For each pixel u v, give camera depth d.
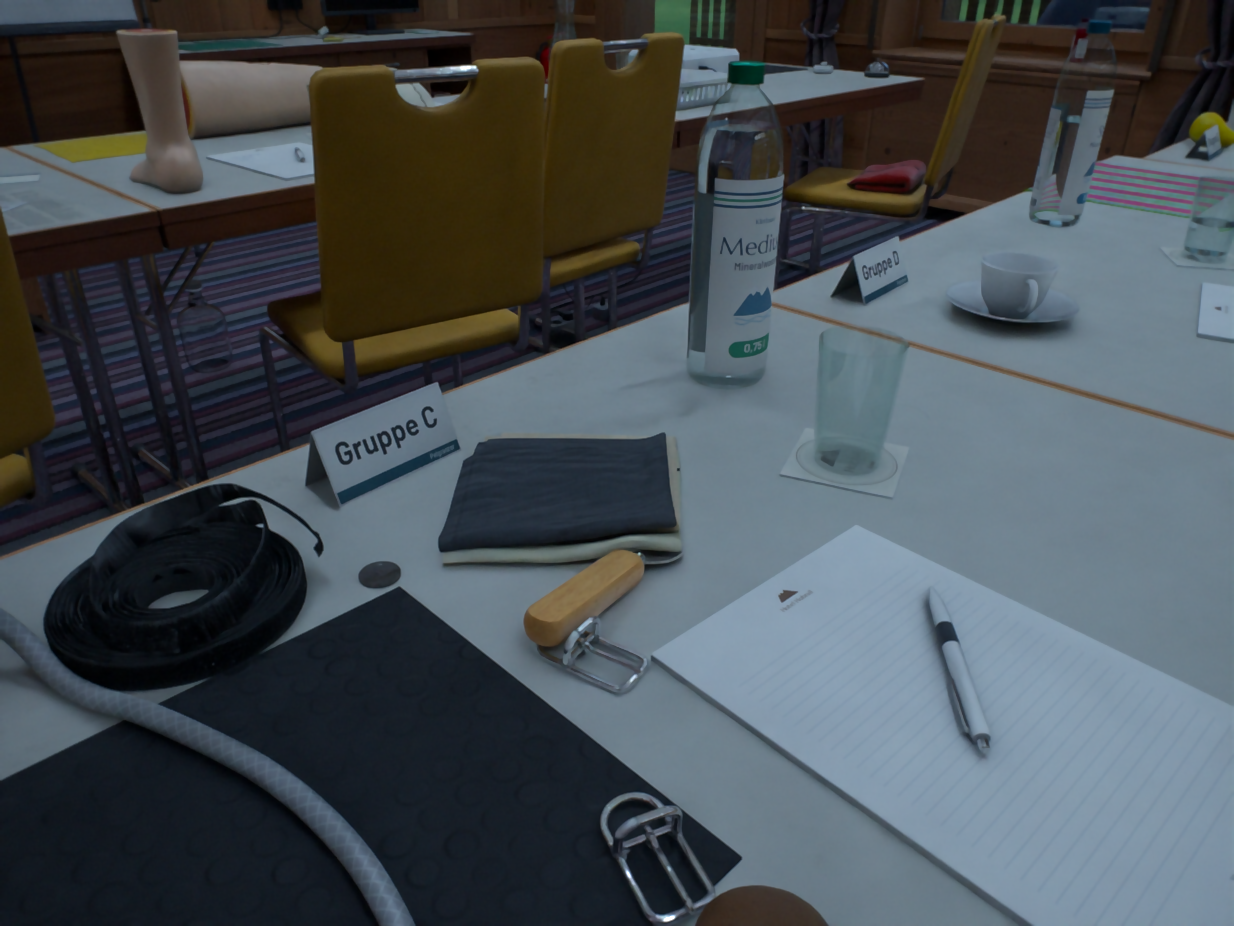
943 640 0.542
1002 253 1.073
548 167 1.896
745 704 0.507
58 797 0.450
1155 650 0.557
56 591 0.568
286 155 1.840
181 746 0.479
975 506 0.701
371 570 0.615
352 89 1.352
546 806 0.448
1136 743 0.484
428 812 0.444
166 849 0.424
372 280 1.541
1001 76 3.927
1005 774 0.465
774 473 0.742
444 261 1.601
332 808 0.433
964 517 0.687
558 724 0.495
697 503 0.701
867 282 1.104
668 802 0.450
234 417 2.475
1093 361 0.954
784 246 3.670
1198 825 0.439
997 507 0.700
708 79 2.473
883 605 0.585
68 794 0.451
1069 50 3.989
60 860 0.419
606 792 0.455
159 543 0.613
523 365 0.931
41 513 2.048
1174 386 0.900
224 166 1.767
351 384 1.632
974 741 0.480
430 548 0.645
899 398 0.870
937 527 0.675
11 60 3.583
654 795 0.454
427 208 1.527
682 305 1.096
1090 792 0.455
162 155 1.540
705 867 0.419
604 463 0.728
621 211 2.133
